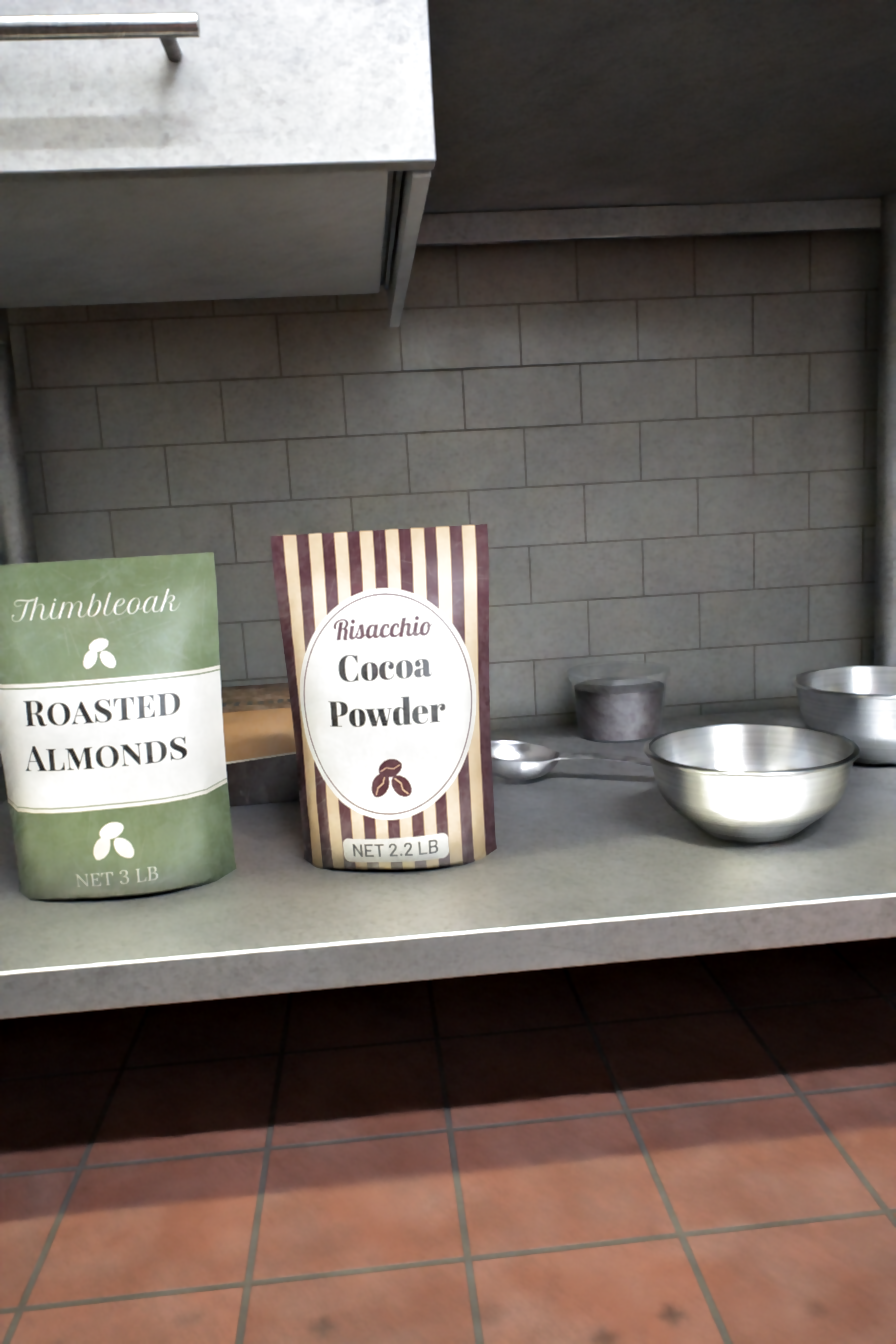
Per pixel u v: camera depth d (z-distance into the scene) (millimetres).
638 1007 1063
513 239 1254
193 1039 1048
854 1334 642
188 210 767
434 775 846
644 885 803
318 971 731
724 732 992
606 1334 653
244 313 1285
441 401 1324
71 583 831
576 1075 945
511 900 788
